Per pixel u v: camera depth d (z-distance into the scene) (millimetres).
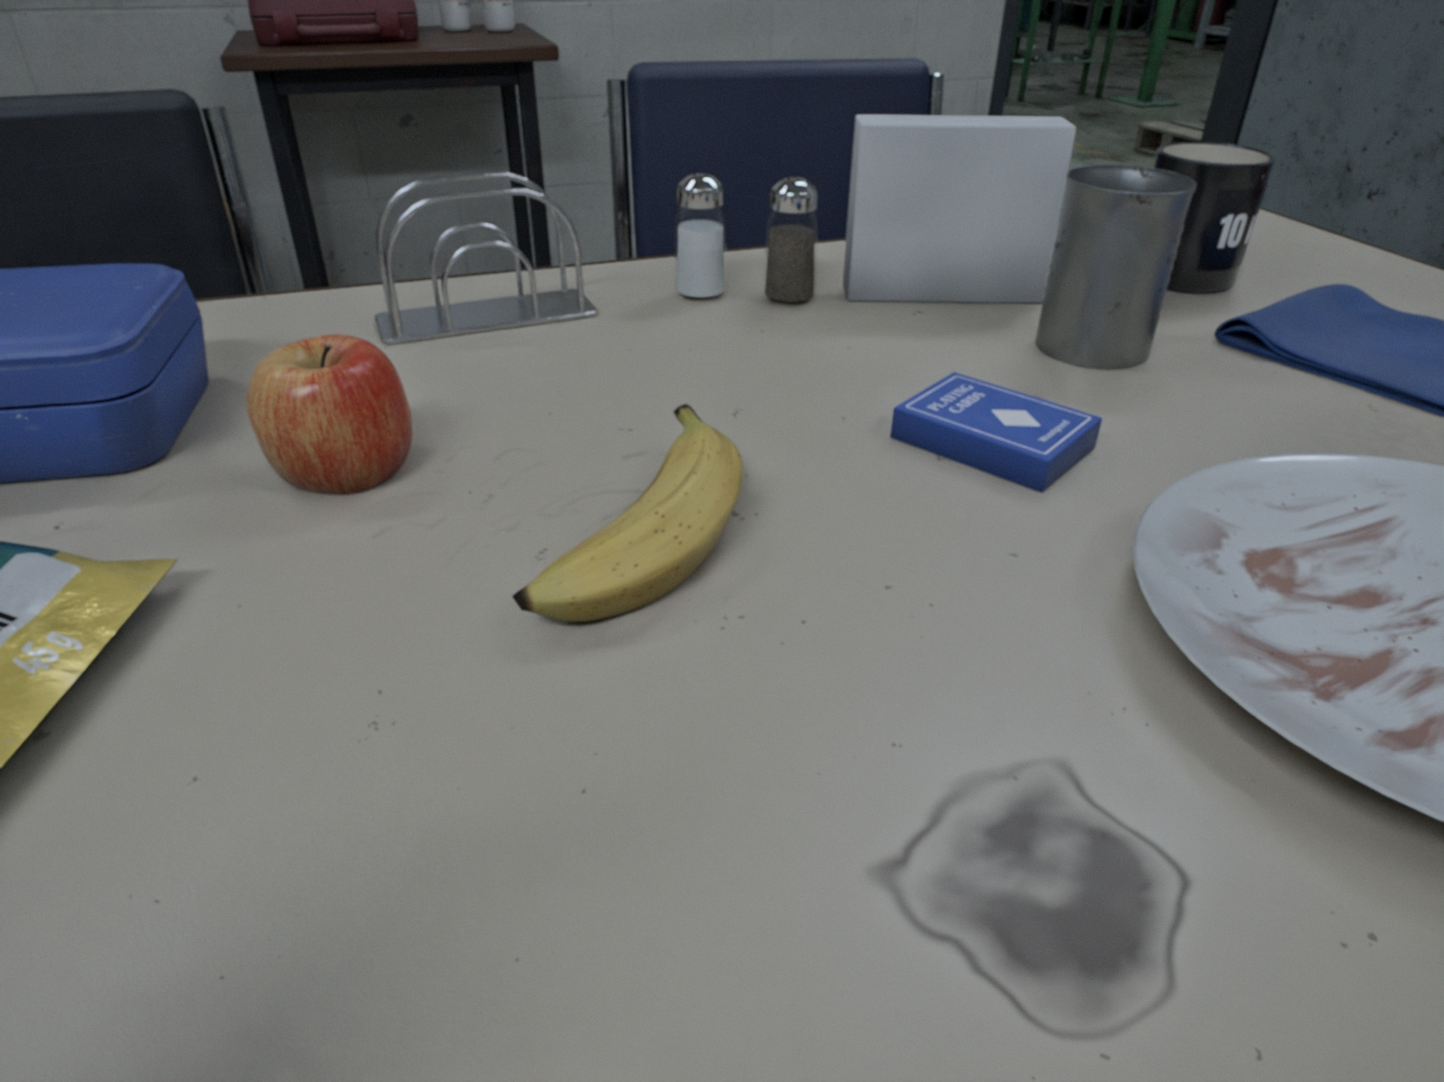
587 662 381
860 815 319
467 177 659
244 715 355
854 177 690
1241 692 340
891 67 1149
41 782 327
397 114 2200
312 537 453
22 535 452
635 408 571
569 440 537
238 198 986
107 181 924
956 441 515
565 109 2310
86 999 263
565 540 453
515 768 334
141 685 368
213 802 321
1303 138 2761
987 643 393
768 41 2379
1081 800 325
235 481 496
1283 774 336
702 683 372
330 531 458
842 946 279
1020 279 716
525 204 2312
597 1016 260
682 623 402
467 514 472
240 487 491
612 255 2534
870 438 542
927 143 664
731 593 420
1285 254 837
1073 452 508
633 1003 264
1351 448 538
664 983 269
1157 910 290
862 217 692
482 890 293
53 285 520
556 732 349
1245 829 315
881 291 722
